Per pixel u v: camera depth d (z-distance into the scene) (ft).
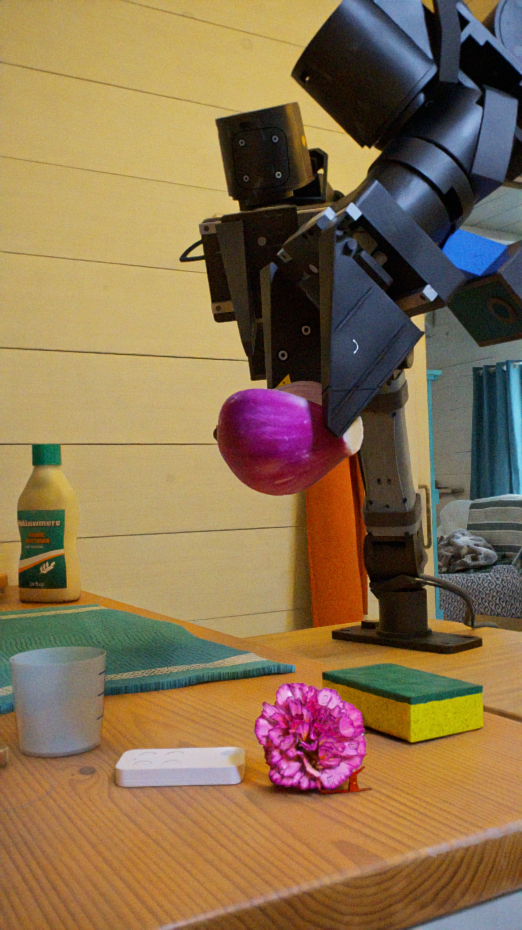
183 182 6.392
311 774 1.583
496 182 1.515
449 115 1.514
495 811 1.463
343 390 1.389
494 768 1.686
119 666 2.747
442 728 1.897
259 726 1.608
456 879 1.339
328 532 6.372
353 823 1.430
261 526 6.577
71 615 3.960
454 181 1.486
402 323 1.421
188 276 6.374
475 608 14.319
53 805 1.559
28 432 5.764
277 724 1.600
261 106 6.739
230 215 1.886
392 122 1.523
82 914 1.147
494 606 14.043
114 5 6.188
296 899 1.203
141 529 6.113
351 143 7.142
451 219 1.539
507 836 1.393
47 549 4.619
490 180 1.512
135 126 6.228
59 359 5.886
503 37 1.550
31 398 5.783
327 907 1.226
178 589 6.233
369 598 7.032
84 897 1.195
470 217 11.052
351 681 2.018
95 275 6.031
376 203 1.367
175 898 1.184
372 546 3.384
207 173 6.491
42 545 4.631
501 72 1.556
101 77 6.117
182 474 6.282
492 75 1.579
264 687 2.451
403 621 3.412
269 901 1.184
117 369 6.082
